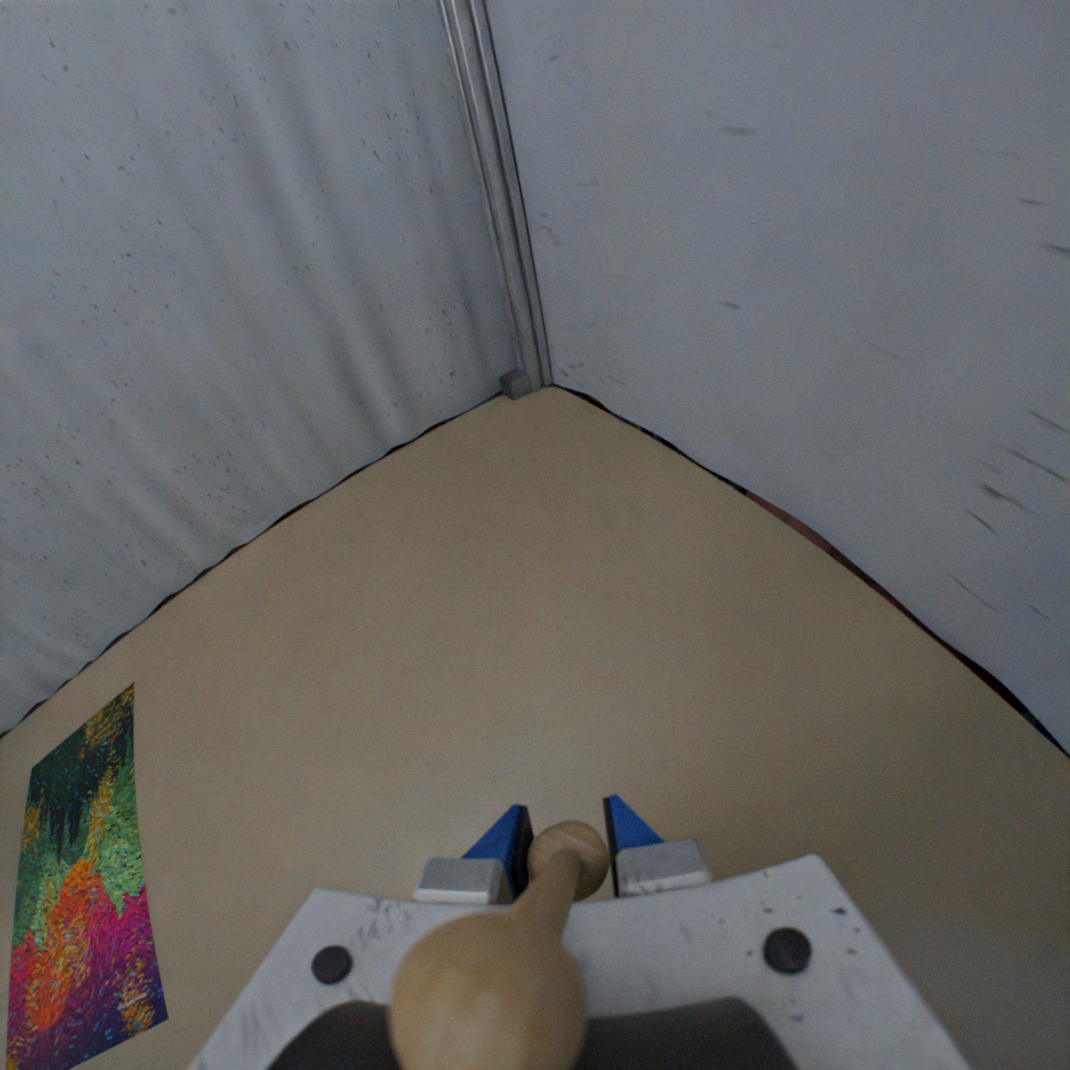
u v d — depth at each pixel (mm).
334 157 299
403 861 239
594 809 249
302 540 497
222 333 347
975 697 213
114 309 256
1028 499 152
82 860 225
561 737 289
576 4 175
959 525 209
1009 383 138
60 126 132
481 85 284
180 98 176
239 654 390
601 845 77
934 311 162
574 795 258
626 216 319
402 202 371
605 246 367
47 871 212
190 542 461
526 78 271
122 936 180
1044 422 127
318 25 192
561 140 311
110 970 158
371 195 349
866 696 249
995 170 88
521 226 434
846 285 203
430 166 359
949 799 176
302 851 246
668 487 440
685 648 317
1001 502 171
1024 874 121
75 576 356
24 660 342
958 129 90
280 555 487
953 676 231
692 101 190
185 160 217
